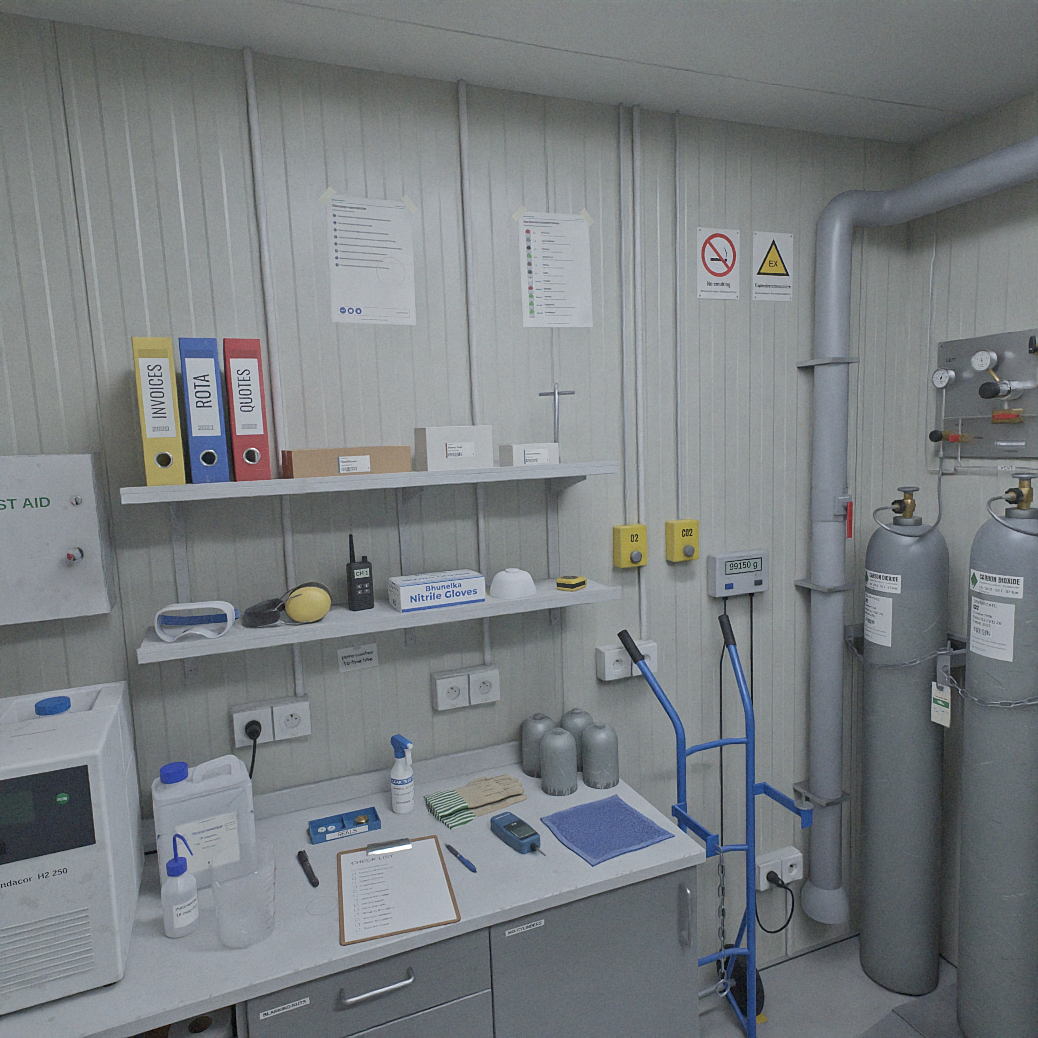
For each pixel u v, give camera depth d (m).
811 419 2.396
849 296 2.229
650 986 1.666
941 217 2.353
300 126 1.744
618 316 2.102
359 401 1.858
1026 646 1.919
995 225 2.199
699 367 2.219
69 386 1.625
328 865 1.643
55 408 1.620
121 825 1.398
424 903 1.490
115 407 1.662
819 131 2.282
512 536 2.050
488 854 1.659
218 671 1.800
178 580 1.734
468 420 1.968
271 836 1.772
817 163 2.300
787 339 2.328
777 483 2.372
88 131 1.593
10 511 1.499
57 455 1.519
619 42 1.707
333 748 1.924
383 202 1.830
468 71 1.814
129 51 1.606
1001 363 2.198
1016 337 2.152
